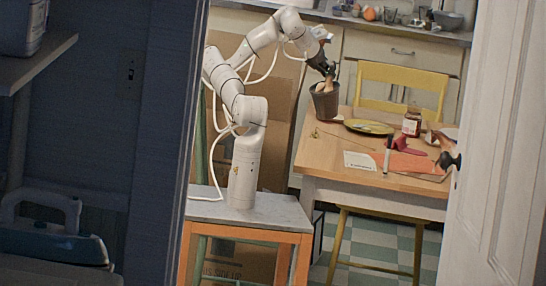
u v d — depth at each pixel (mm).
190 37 3704
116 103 3773
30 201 3498
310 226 4851
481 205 4481
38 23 3253
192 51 3719
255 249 6113
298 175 7574
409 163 5428
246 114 4857
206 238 5463
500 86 4409
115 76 3761
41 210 3840
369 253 7088
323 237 7224
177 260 3879
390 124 5973
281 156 6036
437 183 5241
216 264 6140
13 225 3492
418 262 6069
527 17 4179
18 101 3711
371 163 5371
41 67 3221
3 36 3199
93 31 3747
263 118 4881
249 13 7448
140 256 3817
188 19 3696
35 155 3820
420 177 5266
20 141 3732
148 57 3724
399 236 7431
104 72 3762
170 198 3782
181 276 4809
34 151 3818
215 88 5090
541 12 4081
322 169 5188
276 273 5192
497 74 4455
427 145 5780
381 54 7413
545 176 3858
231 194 4928
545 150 3880
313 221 6937
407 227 7604
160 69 3726
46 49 3349
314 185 5229
